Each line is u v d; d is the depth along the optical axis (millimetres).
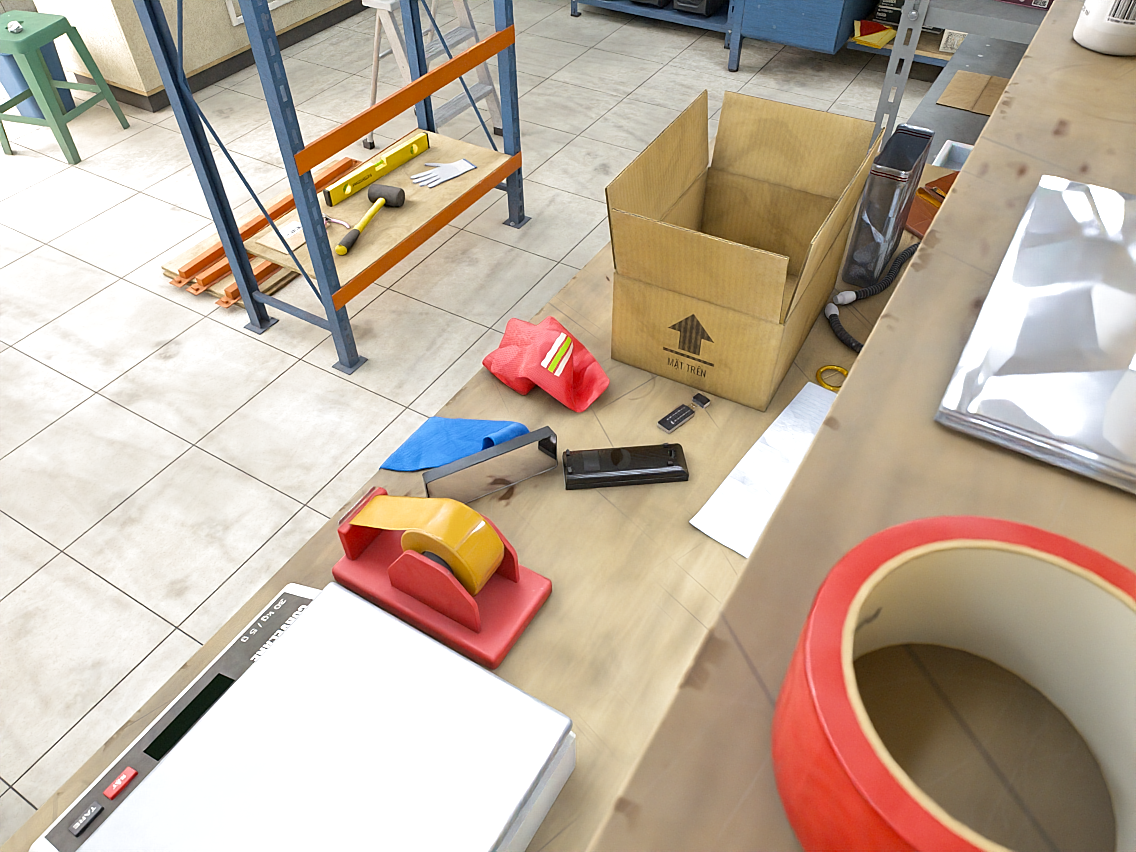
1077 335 326
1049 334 326
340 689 689
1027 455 294
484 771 640
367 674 698
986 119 1864
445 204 2512
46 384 2367
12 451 2189
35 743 1636
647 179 1028
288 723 669
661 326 1036
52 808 721
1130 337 325
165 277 2720
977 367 315
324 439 2200
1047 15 578
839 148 1095
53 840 659
